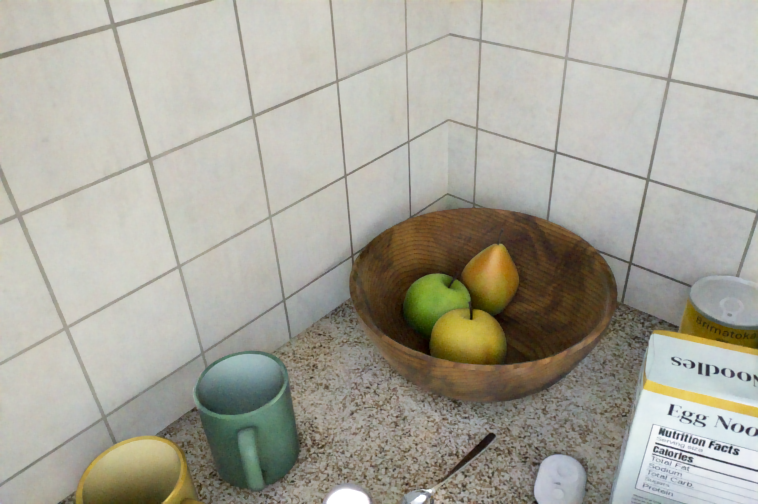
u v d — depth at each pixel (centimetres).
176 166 56.1
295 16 59.9
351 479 60.2
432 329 67.6
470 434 63.7
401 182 81.2
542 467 59.0
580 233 78.1
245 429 54.7
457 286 71.5
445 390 61.4
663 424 44.5
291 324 75.2
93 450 60.4
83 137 49.2
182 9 51.4
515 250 78.2
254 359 60.8
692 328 62.2
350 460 61.9
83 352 55.9
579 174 74.5
